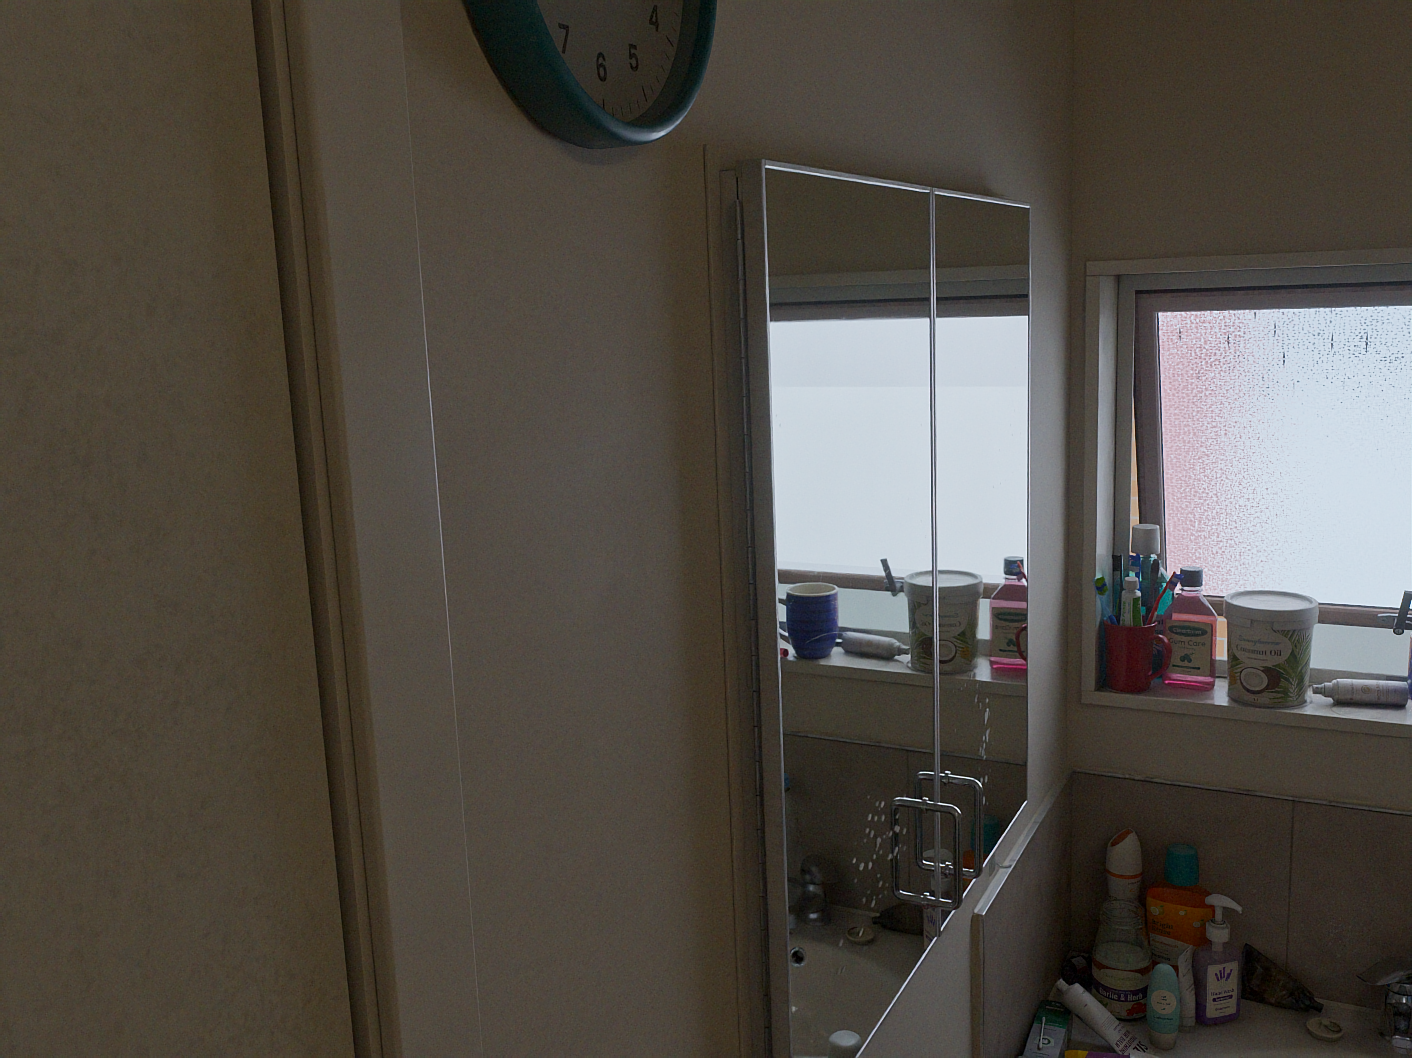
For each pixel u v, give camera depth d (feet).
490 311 2.095
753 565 2.897
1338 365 6.122
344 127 1.729
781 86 3.052
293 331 1.733
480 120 2.049
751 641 2.915
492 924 2.179
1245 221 5.619
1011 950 5.413
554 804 2.331
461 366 2.036
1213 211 5.670
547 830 2.314
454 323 2.015
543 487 2.253
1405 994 5.638
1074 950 6.543
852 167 3.481
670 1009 2.769
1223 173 5.625
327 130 1.702
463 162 2.016
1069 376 6.056
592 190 2.347
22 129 1.378
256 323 1.677
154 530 1.551
